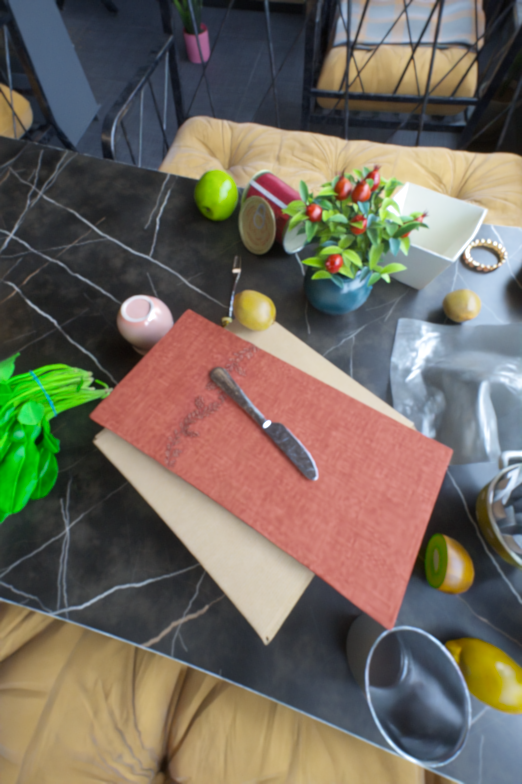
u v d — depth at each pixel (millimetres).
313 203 434
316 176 1128
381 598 308
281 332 446
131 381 404
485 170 1095
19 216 698
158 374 408
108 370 547
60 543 444
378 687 378
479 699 350
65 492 470
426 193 577
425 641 328
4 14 1264
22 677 591
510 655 389
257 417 376
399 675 381
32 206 710
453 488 459
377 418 383
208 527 343
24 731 568
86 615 412
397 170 1115
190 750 559
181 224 685
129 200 715
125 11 2616
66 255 654
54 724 570
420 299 591
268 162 1175
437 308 582
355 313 583
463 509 448
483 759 357
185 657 392
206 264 640
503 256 613
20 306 605
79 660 603
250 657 390
